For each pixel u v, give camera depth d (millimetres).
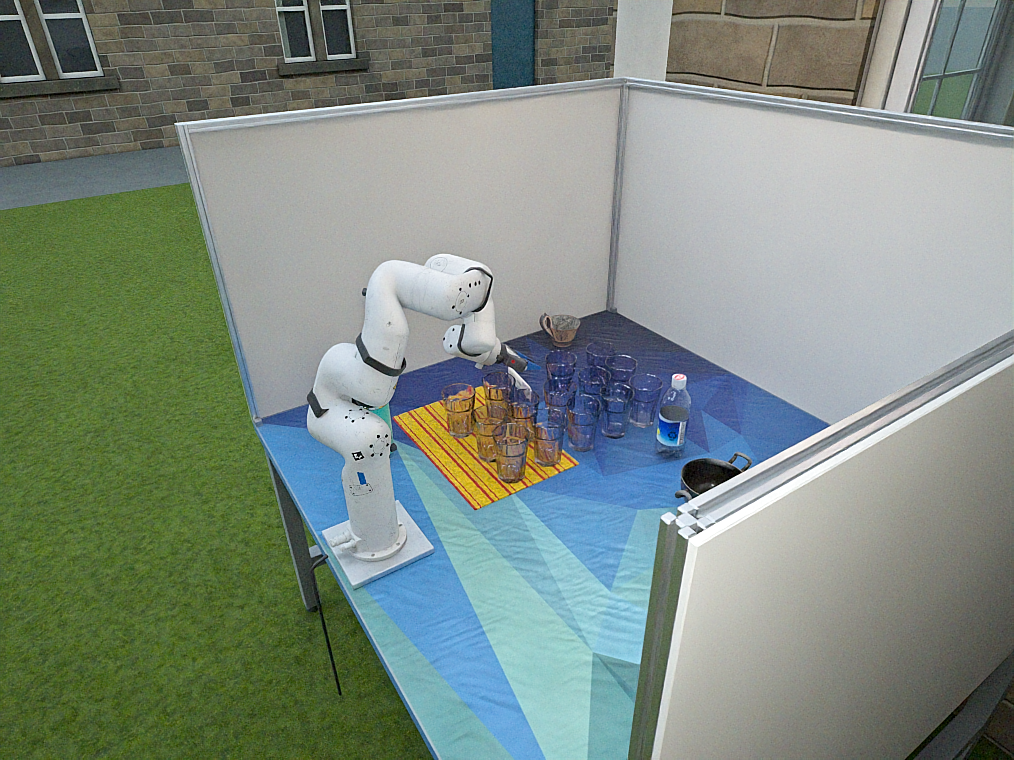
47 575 2275
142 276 4673
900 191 1405
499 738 1016
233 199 1517
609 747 1001
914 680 763
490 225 1933
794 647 469
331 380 1221
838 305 1604
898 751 916
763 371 1858
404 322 1188
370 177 1673
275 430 1740
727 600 369
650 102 1922
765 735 523
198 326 3956
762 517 348
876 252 1487
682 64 1903
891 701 741
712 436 1685
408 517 1424
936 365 1447
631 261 2193
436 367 2016
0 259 5025
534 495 1501
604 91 1953
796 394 1785
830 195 1539
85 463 2816
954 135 1289
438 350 2023
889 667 663
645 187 2039
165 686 1902
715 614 368
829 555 428
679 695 389
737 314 1877
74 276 4695
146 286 4512
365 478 1225
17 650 2015
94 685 1909
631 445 1658
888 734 818
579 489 1516
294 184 1577
